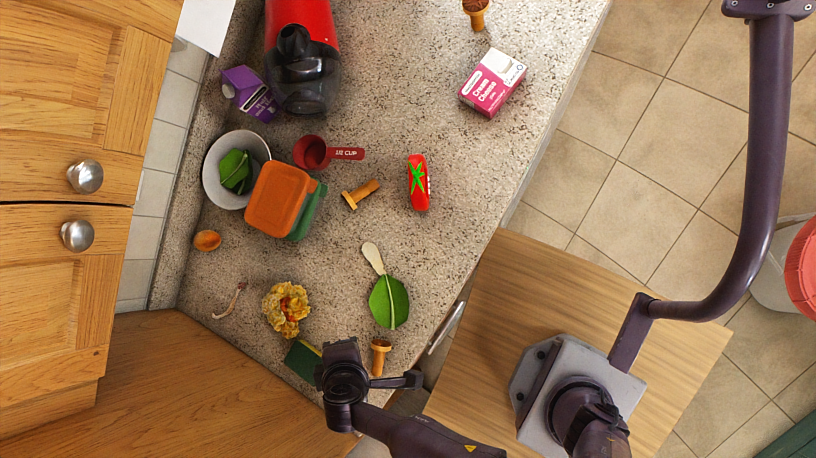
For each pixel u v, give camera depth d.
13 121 0.206
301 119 0.494
